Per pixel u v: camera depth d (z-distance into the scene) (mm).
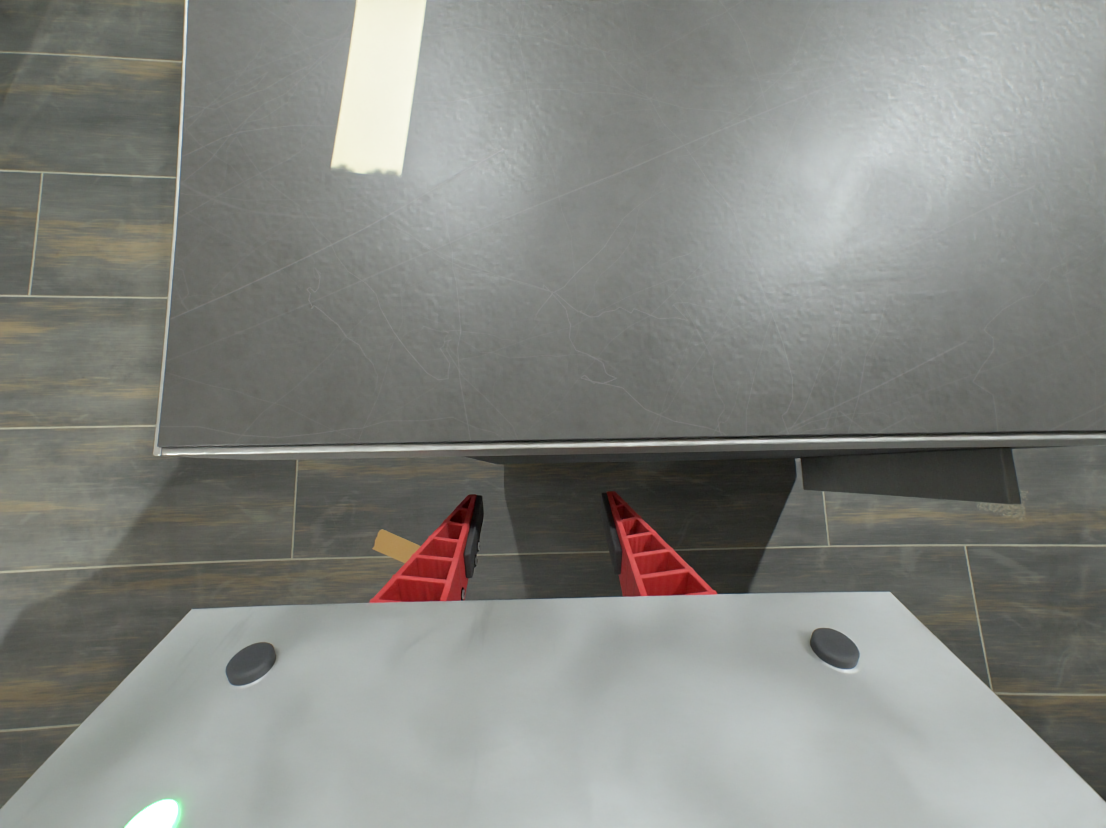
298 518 997
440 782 53
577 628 73
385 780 53
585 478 1023
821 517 1023
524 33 127
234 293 115
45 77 1122
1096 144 126
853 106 126
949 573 1014
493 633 72
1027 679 988
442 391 113
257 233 117
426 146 122
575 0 129
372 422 111
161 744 58
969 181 124
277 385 112
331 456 134
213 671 67
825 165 123
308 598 975
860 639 70
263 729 59
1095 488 1047
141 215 1083
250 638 72
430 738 57
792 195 122
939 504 1034
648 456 627
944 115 126
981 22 130
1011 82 128
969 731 58
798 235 121
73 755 57
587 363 115
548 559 997
